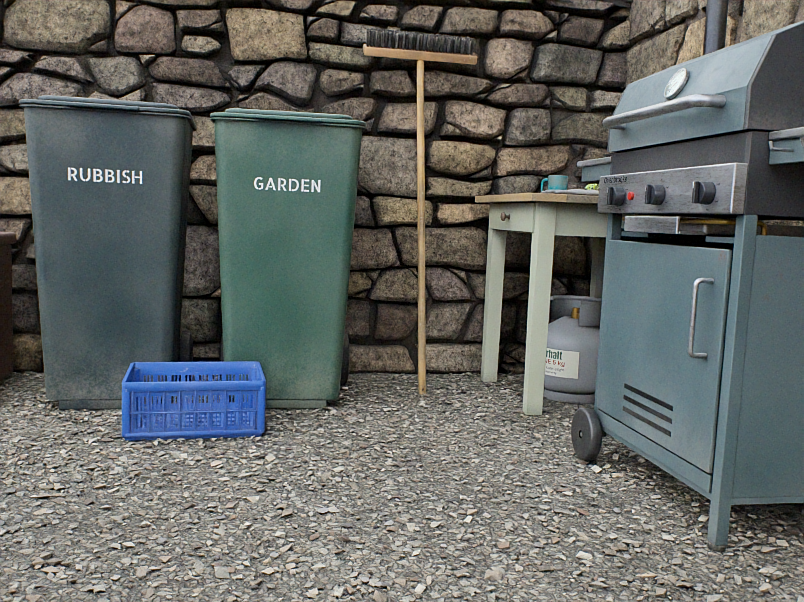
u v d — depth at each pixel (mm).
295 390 2597
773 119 1508
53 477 1848
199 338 3112
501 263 3111
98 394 2483
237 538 1566
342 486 1894
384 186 3182
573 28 3239
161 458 2046
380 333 3251
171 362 2454
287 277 2530
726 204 1531
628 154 2011
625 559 1545
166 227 2441
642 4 3149
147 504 1726
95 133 2350
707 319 1629
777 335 1570
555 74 3244
